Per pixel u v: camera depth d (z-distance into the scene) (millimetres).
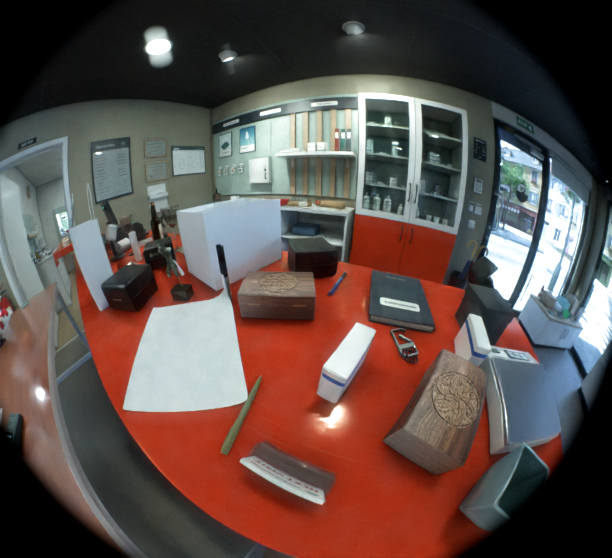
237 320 372
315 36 640
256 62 1015
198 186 2378
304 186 1996
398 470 110
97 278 329
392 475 107
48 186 1386
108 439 436
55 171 1240
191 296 438
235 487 105
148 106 1188
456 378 156
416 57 589
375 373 253
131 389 189
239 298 356
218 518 62
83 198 970
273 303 358
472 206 1238
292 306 360
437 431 106
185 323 351
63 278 1412
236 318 377
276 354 298
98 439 389
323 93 1418
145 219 1771
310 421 192
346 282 509
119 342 270
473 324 223
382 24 355
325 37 641
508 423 69
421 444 105
